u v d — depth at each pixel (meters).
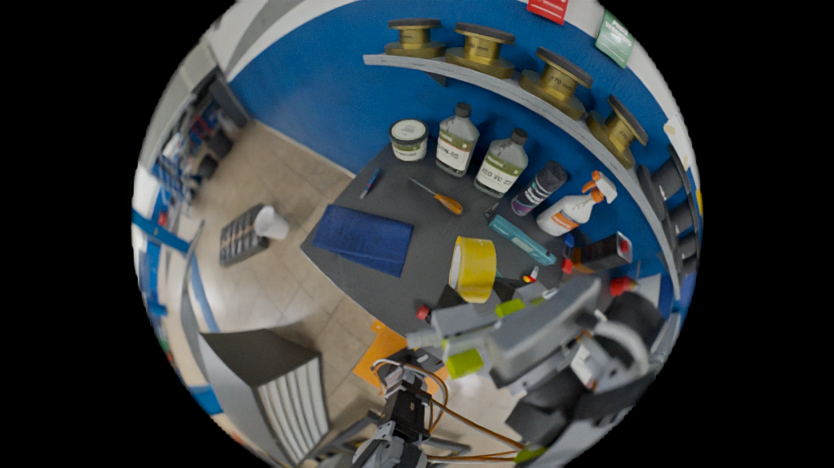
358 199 0.501
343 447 0.449
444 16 0.192
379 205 0.492
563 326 0.063
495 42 0.158
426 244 0.447
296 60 0.480
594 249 0.320
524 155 0.331
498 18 0.146
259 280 1.220
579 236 0.436
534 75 0.180
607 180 0.207
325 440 0.542
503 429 0.629
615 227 0.323
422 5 0.176
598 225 0.384
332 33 0.310
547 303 0.081
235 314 1.046
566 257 0.414
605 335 0.051
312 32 0.306
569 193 0.405
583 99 0.184
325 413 0.710
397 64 0.239
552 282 0.391
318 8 0.190
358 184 0.521
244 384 0.255
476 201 0.490
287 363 0.666
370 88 0.522
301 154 1.782
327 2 0.169
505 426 0.646
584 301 0.065
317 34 0.316
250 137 2.183
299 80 0.633
